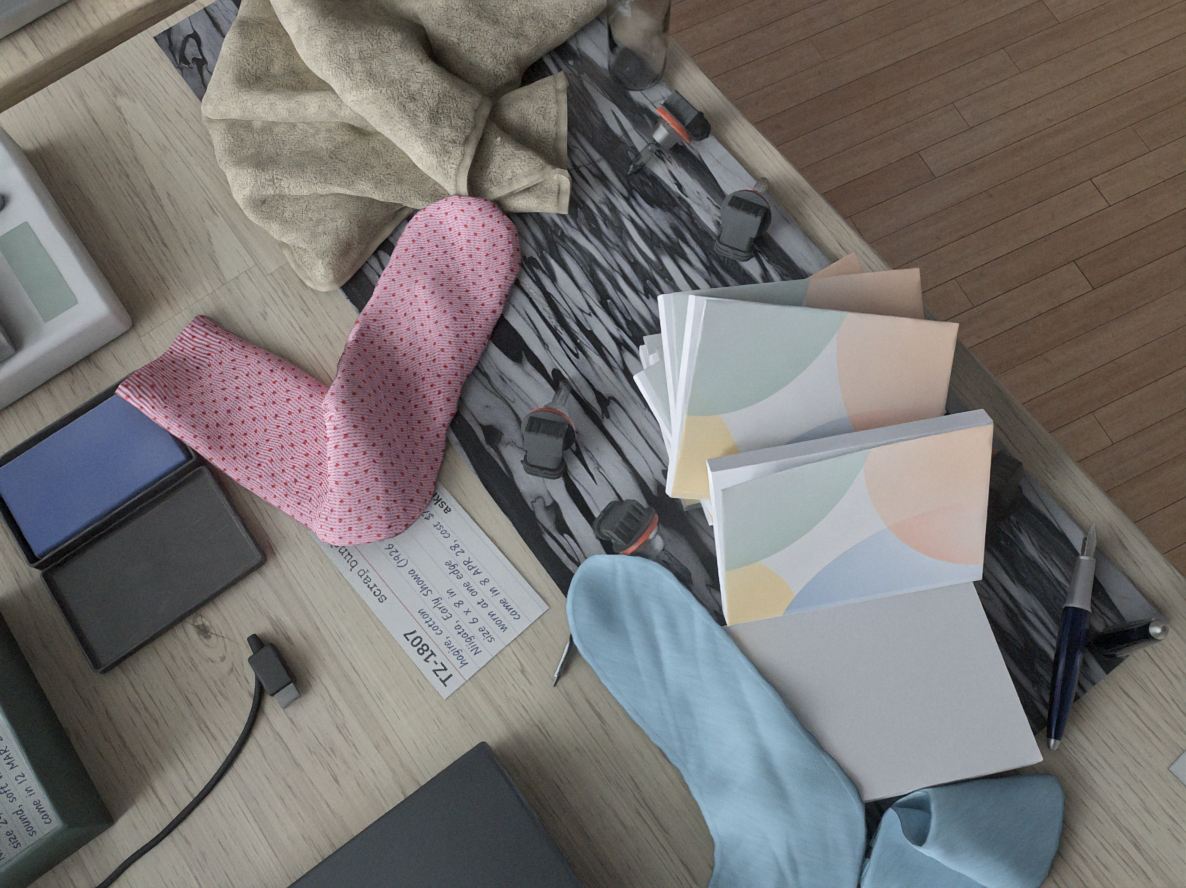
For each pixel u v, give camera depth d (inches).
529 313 24.77
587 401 23.99
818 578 21.16
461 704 21.97
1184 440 60.09
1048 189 65.75
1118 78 68.28
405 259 24.97
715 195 25.65
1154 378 61.39
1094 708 21.52
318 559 23.10
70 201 26.34
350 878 19.68
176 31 27.83
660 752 21.52
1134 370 61.59
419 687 22.11
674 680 21.51
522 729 21.76
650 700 21.54
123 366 24.79
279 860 21.08
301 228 24.93
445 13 25.91
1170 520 58.59
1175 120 67.10
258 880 20.97
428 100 24.84
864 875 20.35
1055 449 23.37
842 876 20.32
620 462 23.48
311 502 23.15
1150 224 64.71
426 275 24.70
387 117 24.66
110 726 22.06
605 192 25.78
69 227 25.25
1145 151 66.42
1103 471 59.64
